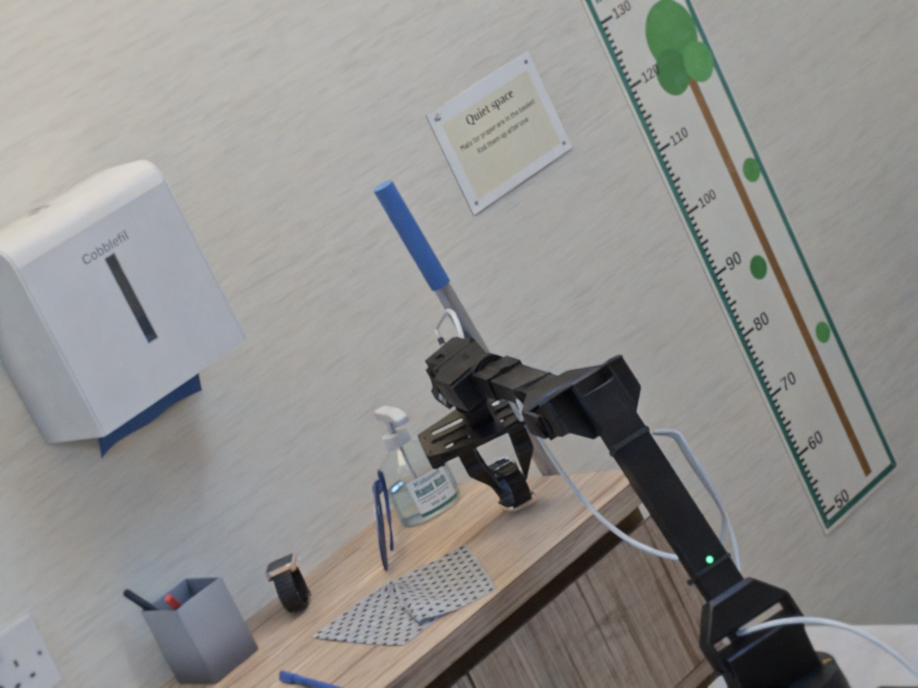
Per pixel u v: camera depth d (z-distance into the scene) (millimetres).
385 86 3325
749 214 3734
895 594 3859
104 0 3061
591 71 3563
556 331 3474
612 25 3594
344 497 3217
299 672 2853
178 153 3107
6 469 2914
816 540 3761
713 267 3675
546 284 3470
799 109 3830
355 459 3234
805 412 3769
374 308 3277
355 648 2845
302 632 2972
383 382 3274
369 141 3299
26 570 2918
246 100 3180
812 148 3840
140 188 2919
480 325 3388
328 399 3216
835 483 3795
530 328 3444
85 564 2968
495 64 3450
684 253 3645
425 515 3137
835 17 3902
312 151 3238
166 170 3094
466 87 3413
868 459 3846
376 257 3287
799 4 3852
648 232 3603
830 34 3890
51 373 2860
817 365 3795
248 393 3138
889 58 3973
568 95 3531
